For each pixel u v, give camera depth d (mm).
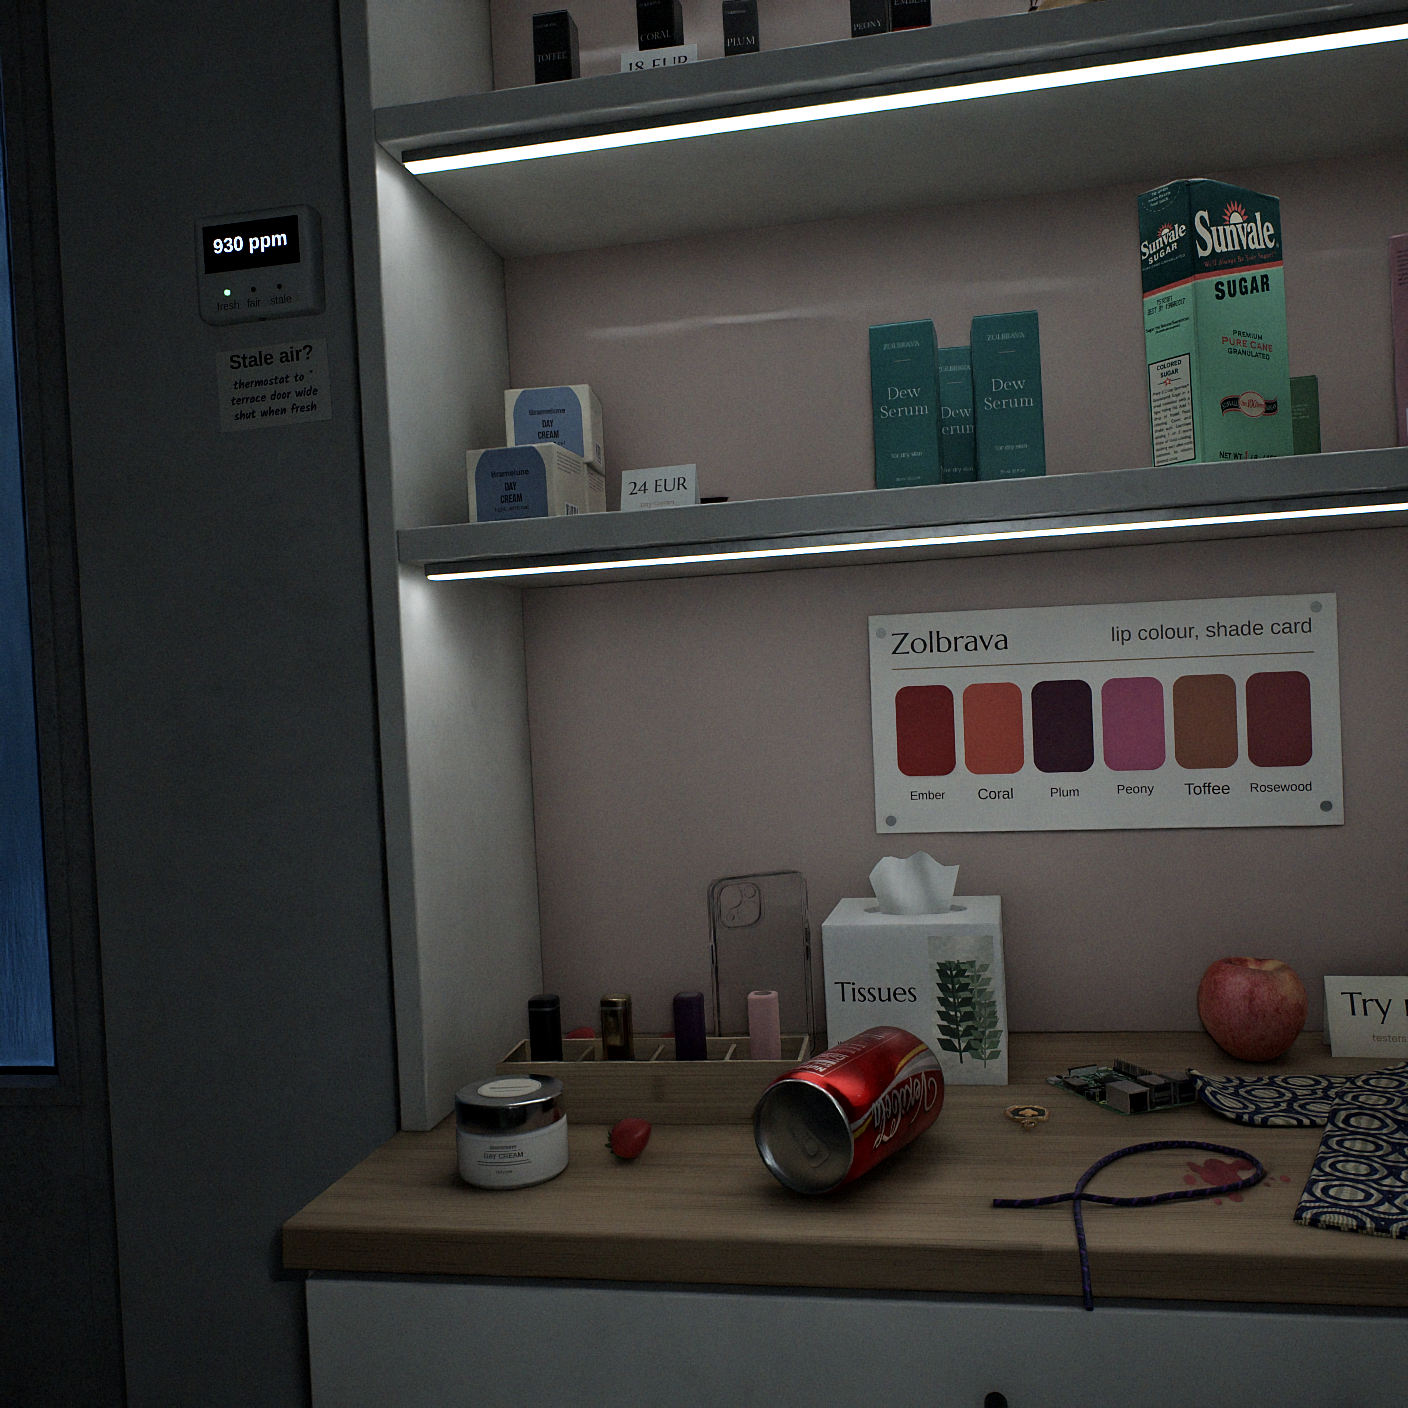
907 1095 745
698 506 816
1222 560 987
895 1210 690
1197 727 989
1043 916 1017
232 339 1160
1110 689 1001
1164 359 808
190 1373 1187
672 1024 1075
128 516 1183
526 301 1087
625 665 1077
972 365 888
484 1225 700
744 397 1054
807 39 1038
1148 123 888
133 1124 1193
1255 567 982
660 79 816
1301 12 748
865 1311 657
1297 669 975
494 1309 694
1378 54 805
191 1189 1183
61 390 1417
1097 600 1005
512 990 1025
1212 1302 635
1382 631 966
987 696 1018
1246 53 774
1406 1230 624
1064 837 1013
